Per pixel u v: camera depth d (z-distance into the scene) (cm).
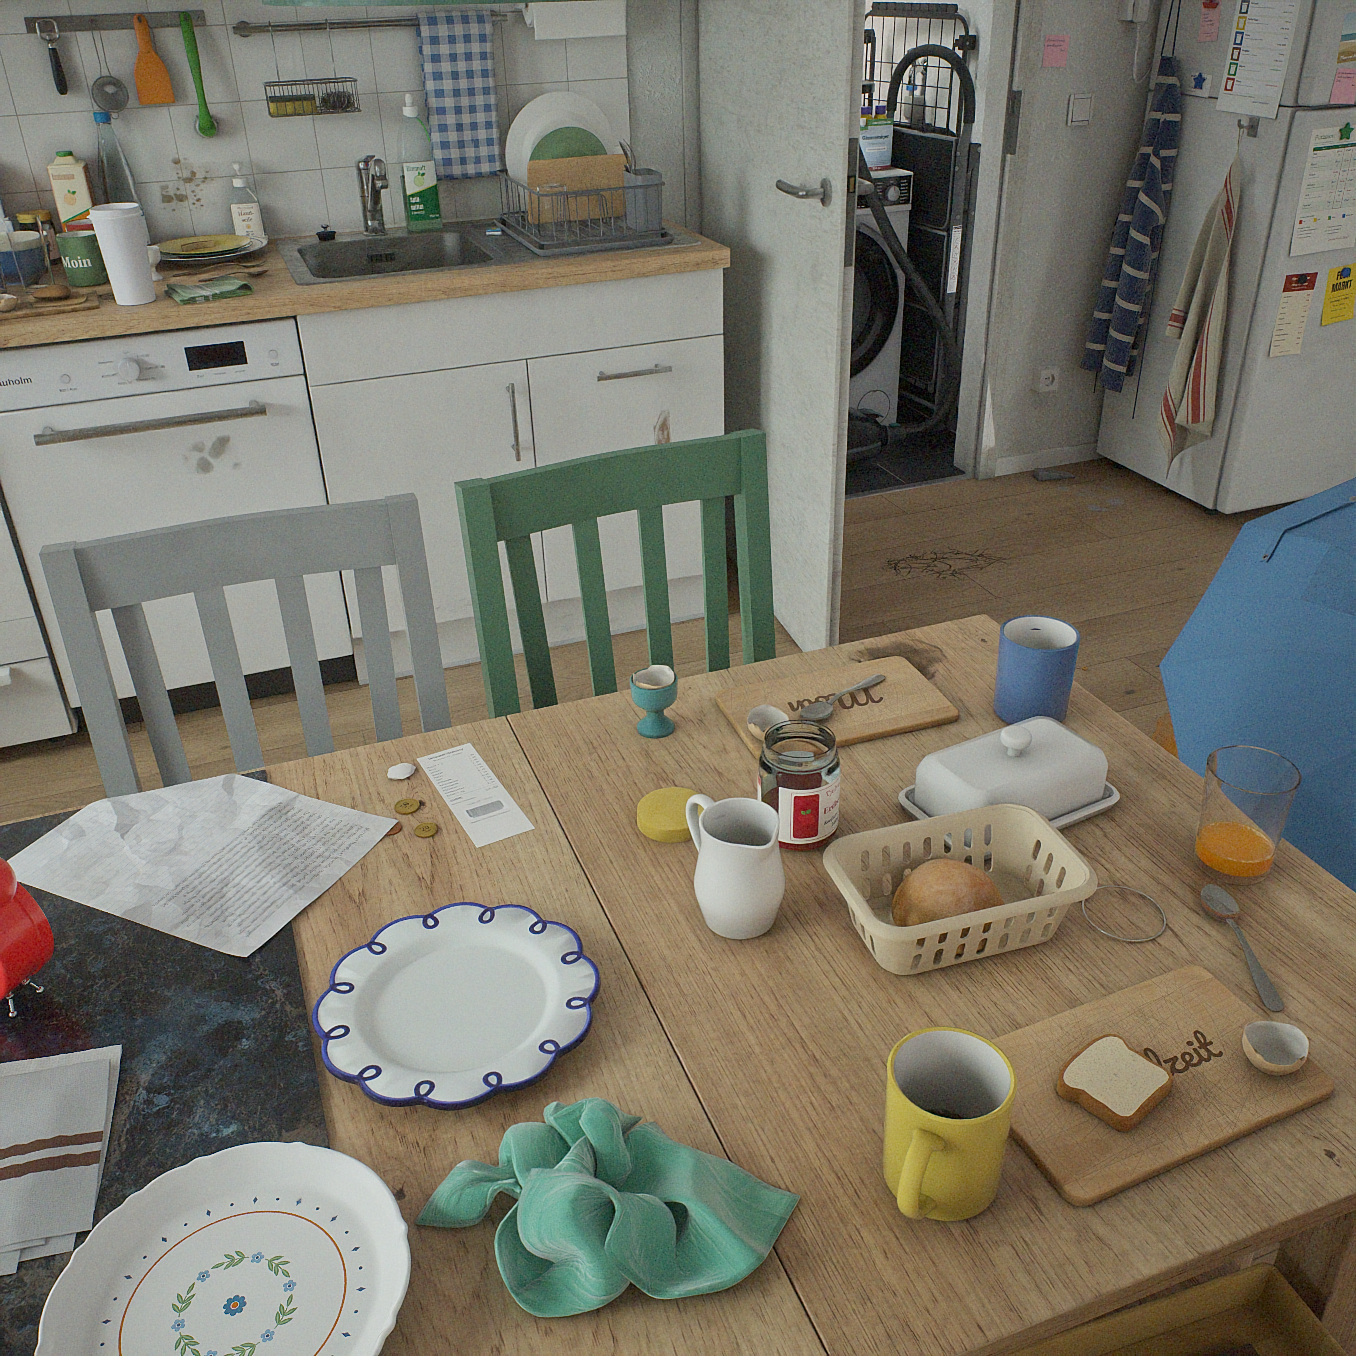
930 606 320.8
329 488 263.5
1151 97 350.4
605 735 132.0
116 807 122.4
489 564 152.7
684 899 108.8
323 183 290.4
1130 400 383.3
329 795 123.9
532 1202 78.0
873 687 137.3
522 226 295.2
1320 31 295.9
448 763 128.2
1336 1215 82.3
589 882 111.6
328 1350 73.0
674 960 102.2
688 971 101.1
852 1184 83.3
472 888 110.9
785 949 103.0
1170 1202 81.4
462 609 287.3
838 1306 75.8
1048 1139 84.9
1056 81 344.0
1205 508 370.9
